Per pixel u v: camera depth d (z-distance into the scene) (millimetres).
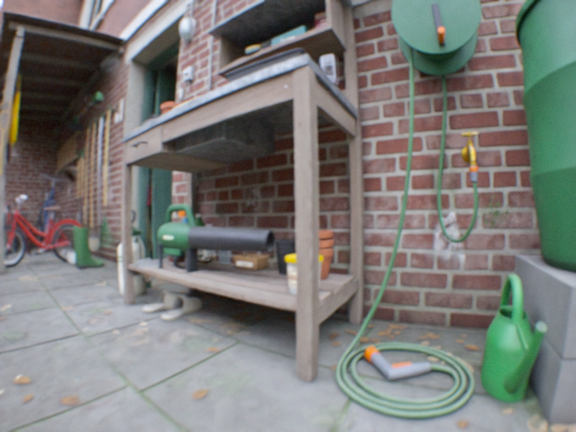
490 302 888
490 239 895
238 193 1598
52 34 1959
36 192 4019
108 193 2722
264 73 794
